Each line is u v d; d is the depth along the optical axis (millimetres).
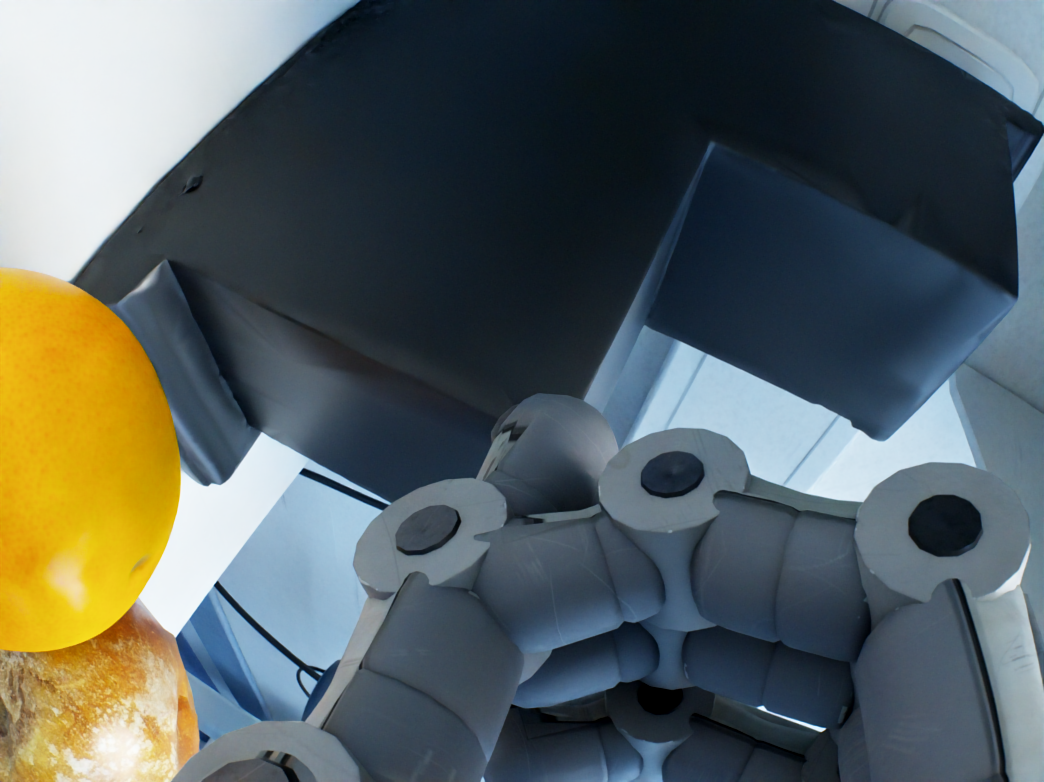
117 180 146
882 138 190
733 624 67
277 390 182
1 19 90
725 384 453
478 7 202
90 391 91
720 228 202
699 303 231
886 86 204
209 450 208
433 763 57
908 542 55
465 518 77
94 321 98
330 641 1365
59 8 102
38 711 135
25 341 85
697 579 67
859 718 67
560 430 90
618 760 89
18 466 79
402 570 73
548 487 84
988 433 389
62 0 102
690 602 72
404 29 194
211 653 1953
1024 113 215
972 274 169
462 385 140
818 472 467
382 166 166
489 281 152
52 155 122
